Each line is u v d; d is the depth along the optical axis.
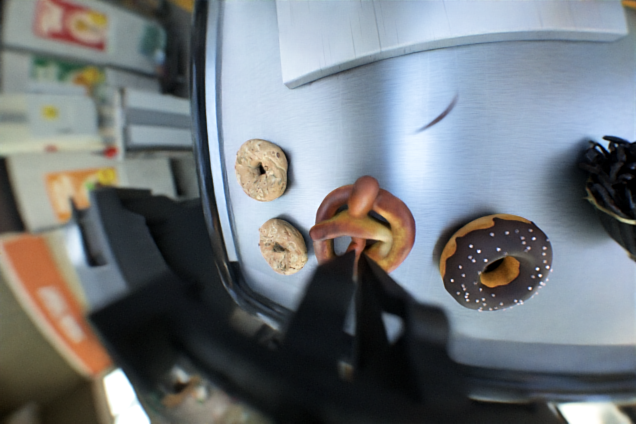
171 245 0.496
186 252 0.527
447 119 0.116
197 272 0.517
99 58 0.983
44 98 0.491
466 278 0.103
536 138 0.086
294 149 0.189
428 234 0.146
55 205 0.819
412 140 0.133
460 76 0.102
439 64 0.106
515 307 0.115
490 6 0.066
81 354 1.478
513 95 0.087
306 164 0.187
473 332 0.141
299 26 0.132
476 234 0.101
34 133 0.476
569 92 0.063
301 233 0.216
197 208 0.668
